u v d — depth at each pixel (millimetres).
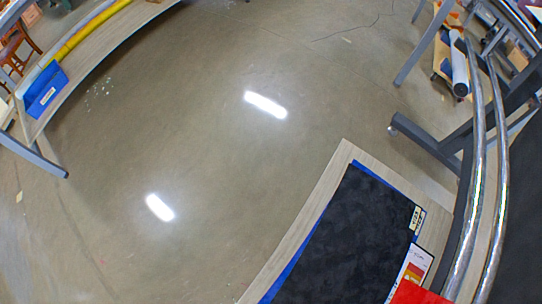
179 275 757
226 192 899
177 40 1276
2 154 917
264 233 838
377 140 1012
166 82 1127
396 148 997
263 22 1353
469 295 660
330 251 525
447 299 168
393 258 509
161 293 720
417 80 1206
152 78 1142
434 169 956
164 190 893
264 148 980
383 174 613
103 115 1043
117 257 762
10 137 482
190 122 1026
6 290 509
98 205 847
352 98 1107
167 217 849
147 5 1074
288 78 1144
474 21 2025
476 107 305
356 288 482
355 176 608
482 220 830
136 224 828
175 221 844
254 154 968
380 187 594
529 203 282
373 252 520
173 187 900
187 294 728
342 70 1187
